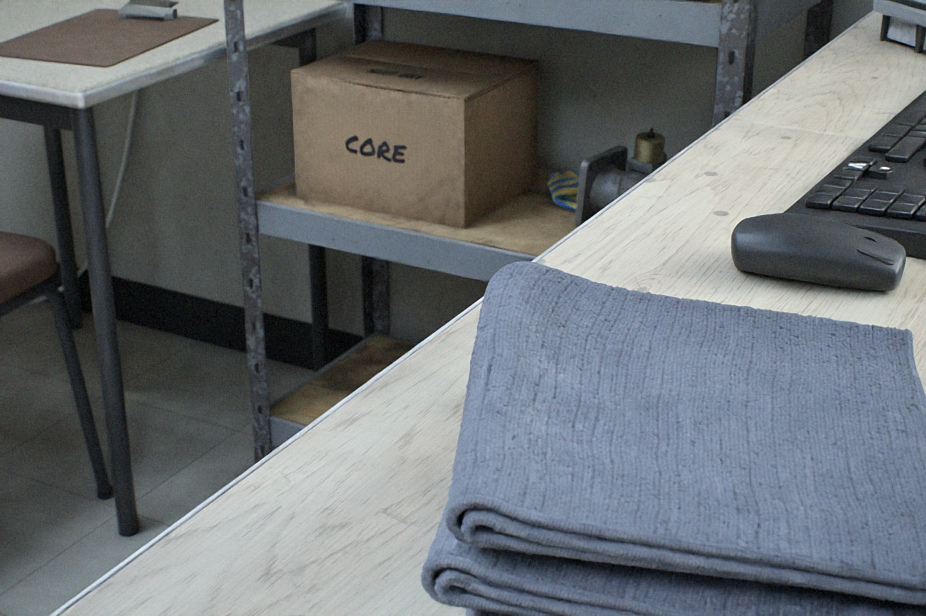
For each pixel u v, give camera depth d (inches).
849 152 46.24
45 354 114.25
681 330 26.36
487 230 84.04
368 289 105.05
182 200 112.01
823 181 41.94
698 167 44.88
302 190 89.06
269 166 106.56
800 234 35.97
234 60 85.24
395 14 96.57
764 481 22.19
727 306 26.85
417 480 27.72
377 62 88.10
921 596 20.48
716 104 71.52
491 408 22.92
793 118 49.69
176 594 24.33
